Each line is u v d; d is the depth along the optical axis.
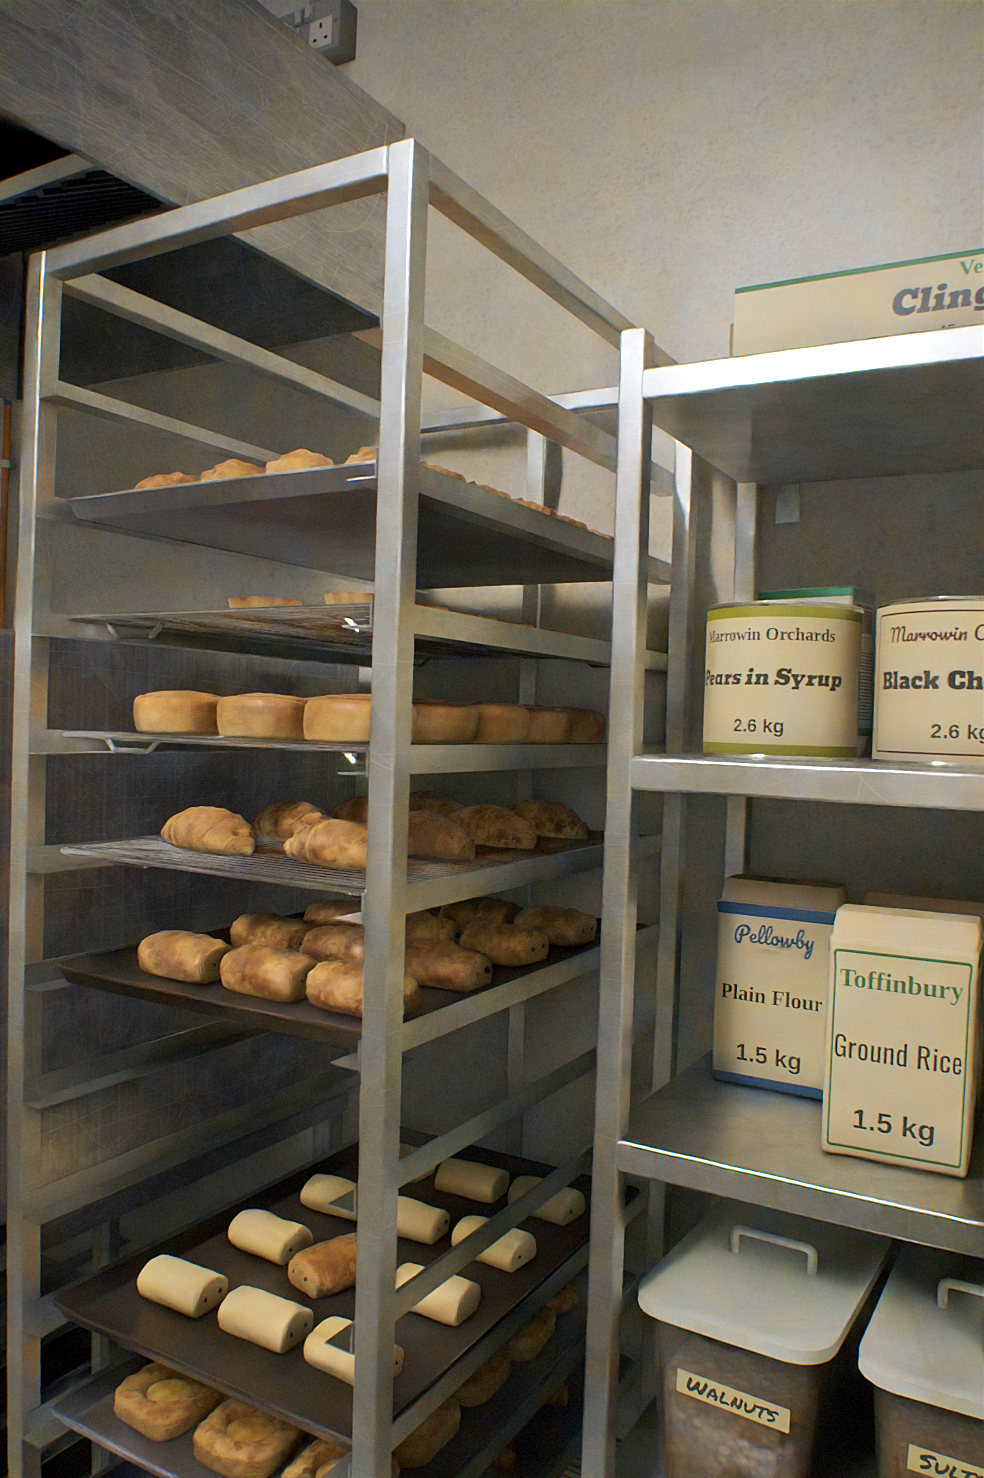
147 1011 1.299
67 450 2.038
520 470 1.543
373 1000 0.827
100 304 1.102
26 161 1.732
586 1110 1.491
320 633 1.177
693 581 1.370
